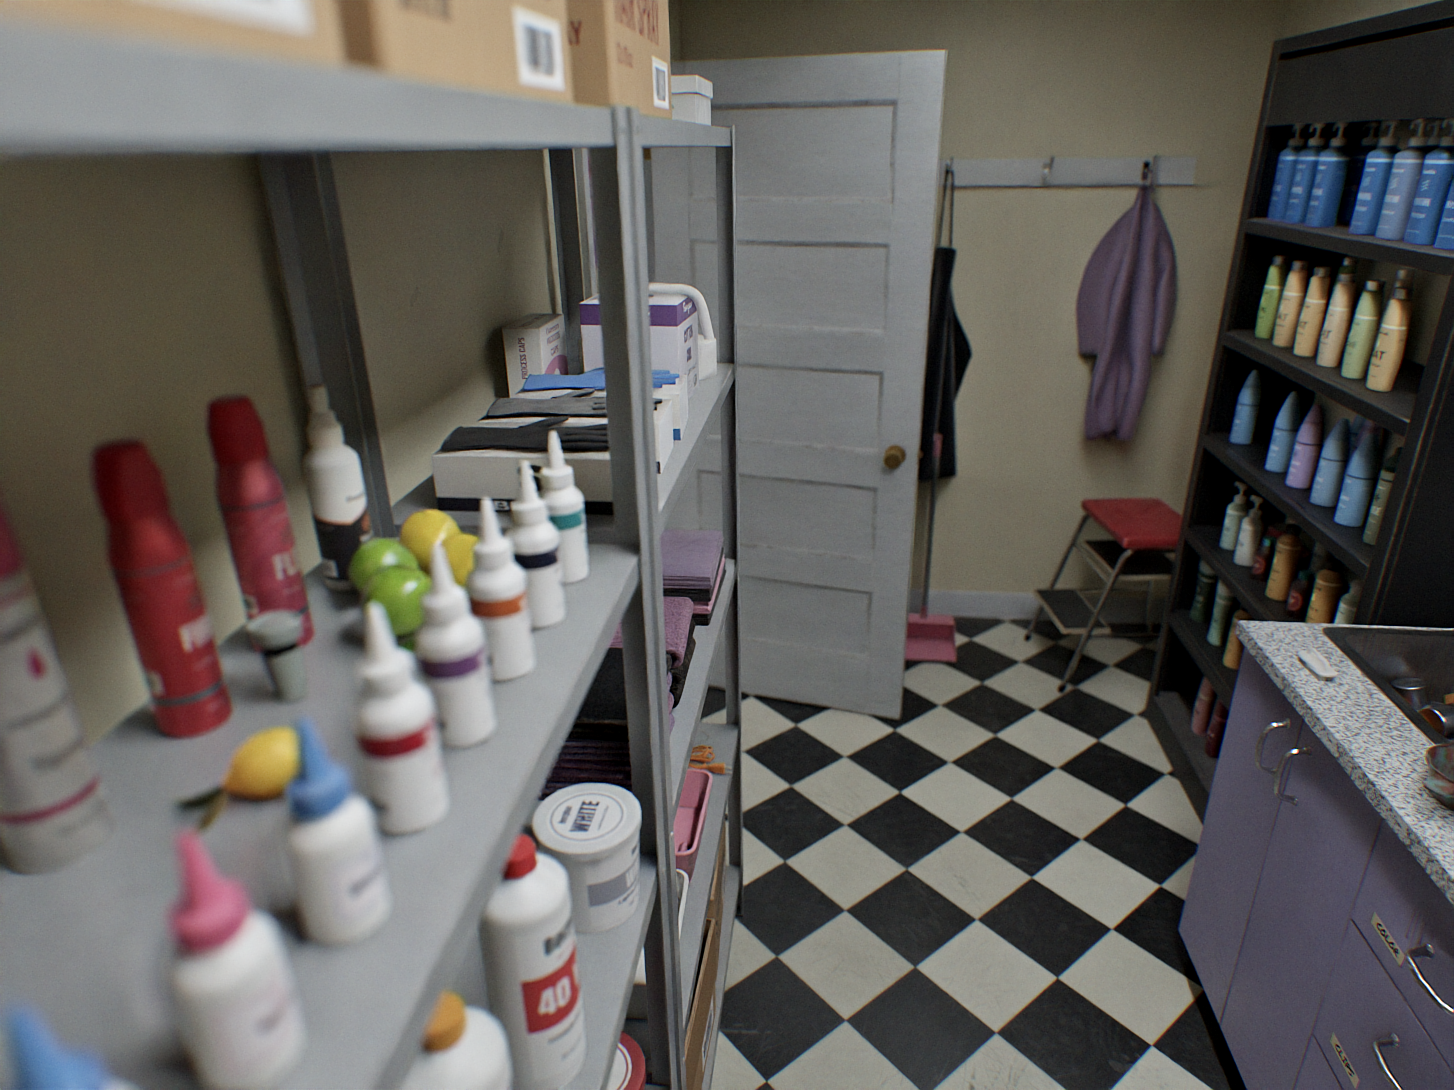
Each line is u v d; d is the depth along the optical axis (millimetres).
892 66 2438
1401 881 1373
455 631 641
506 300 1572
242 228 873
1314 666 1690
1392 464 1933
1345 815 1525
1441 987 1277
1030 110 3150
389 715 554
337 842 482
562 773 1251
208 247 827
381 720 552
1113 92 3104
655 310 1469
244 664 785
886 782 2895
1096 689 3374
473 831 589
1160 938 2315
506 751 667
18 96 230
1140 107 3113
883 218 2589
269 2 378
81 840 569
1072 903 2425
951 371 3415
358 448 1005
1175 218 3235
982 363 3500
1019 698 3325
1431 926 1302
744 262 2772
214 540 848
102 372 712
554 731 702
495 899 806
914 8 3068
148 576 635
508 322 1585
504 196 1548
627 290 877
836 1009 2136
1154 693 3127
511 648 743
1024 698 3325
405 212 1198
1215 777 2037
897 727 3168
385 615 773
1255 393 2621
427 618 639
